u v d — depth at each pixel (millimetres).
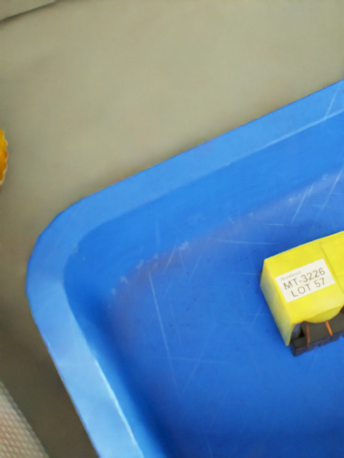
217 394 382
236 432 375
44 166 428
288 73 460
